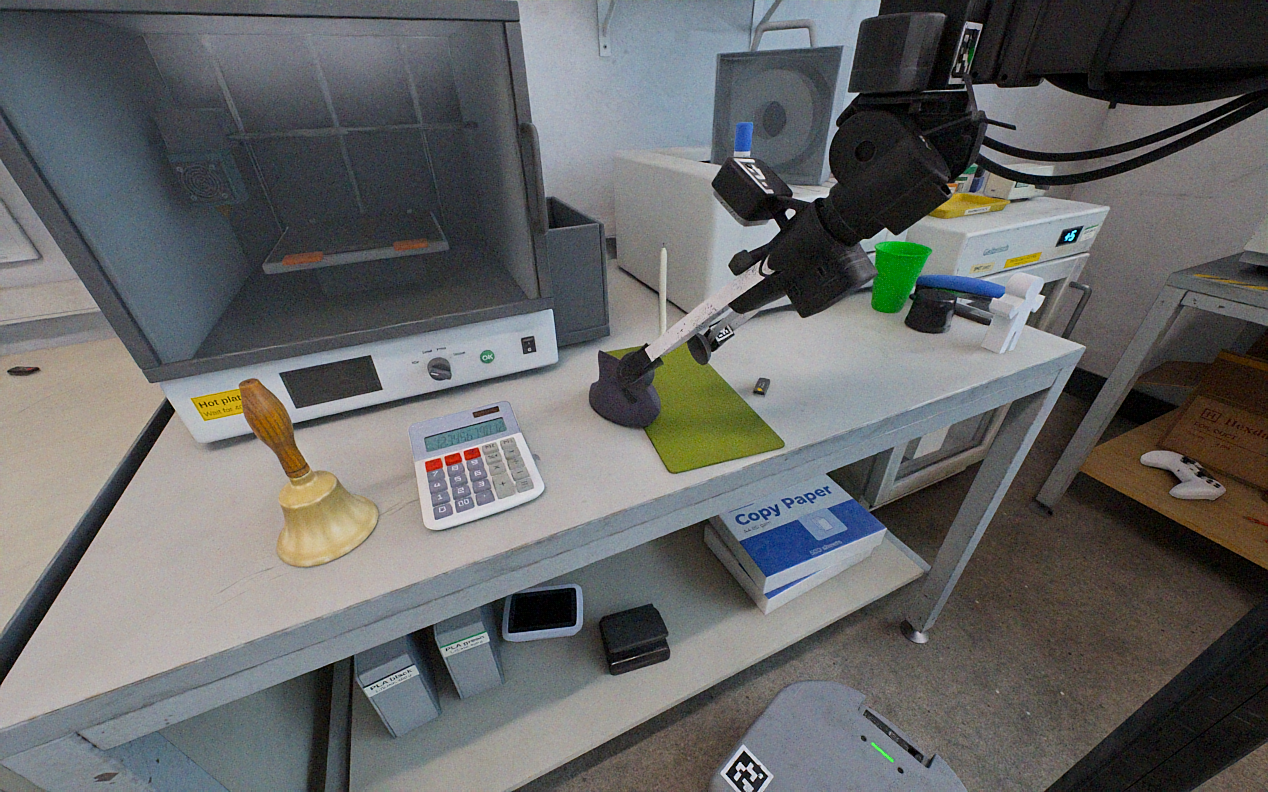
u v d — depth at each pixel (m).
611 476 0.489
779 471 0.526
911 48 0.264
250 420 0.353
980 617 1.140
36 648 0.348
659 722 0.967
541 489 0.459
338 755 0.769
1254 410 1.181
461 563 0.402
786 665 1.056
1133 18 0.250
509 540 0.422
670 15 0.938
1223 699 0.303
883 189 0.298
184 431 0.574
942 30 0.278
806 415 0.571
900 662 1.056
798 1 1.027
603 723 0.784
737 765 0.769
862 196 0.306
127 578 0.398
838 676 1.034
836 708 0.836
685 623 0.927
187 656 0.340
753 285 0.365
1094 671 1.030
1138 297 1.682
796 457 0.526
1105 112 1.631
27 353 0.767
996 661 1.053
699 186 0.688
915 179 0.287
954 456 1.367
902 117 0.291
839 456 0.564
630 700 0.813
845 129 0.300
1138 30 0.250
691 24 0.961
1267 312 0.933
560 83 0.916
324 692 0.910
